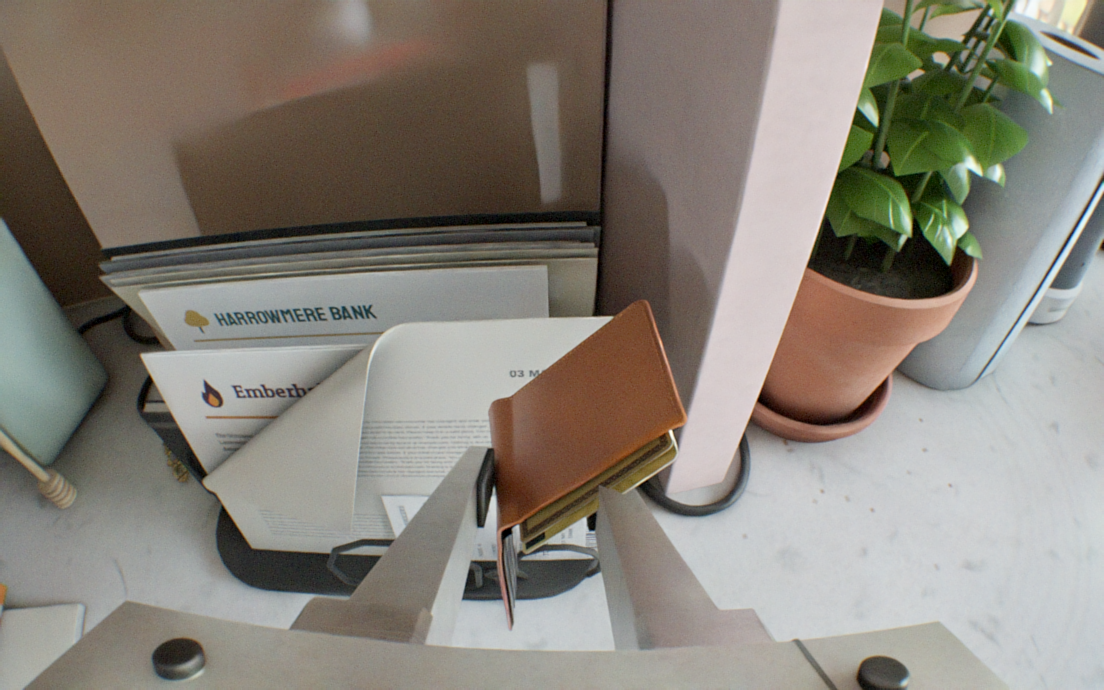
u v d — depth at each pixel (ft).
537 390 0.614
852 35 0.493
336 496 0.843
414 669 0.186
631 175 1.021
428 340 0.718
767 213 0.653
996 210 0.957
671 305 0.930
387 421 0.808
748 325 0.799
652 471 0.446
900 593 0.972
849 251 0.980
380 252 0.821
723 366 0.858
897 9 1.264
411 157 1.060
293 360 0.739
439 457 0.857
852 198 0.803
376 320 0.891
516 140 1.080
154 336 1.438
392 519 0.951
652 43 0.788
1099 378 1.313
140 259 0.817
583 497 0.482
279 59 0.857
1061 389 1.292
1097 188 0.851
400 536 0.358
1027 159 0.855
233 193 1.018
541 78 0.994
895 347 0.948
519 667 0.192
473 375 0.756
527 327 0.709
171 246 0.827
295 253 0.837
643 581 0.311
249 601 0.985
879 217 0.787
